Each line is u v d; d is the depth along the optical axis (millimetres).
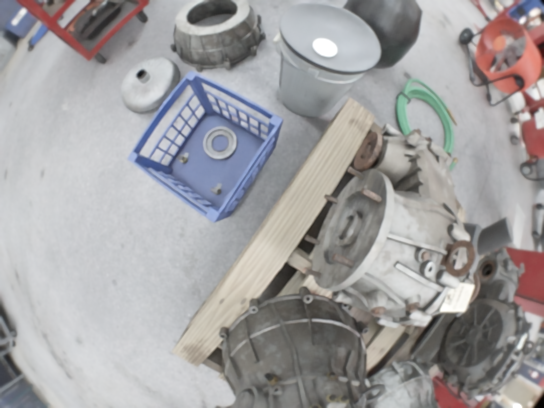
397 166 364
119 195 794
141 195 794
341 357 339
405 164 353
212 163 789
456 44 832
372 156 382
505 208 789
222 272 784
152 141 801
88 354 762
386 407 364
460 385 213
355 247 265
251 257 534
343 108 547
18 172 801
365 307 306
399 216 248
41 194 795
